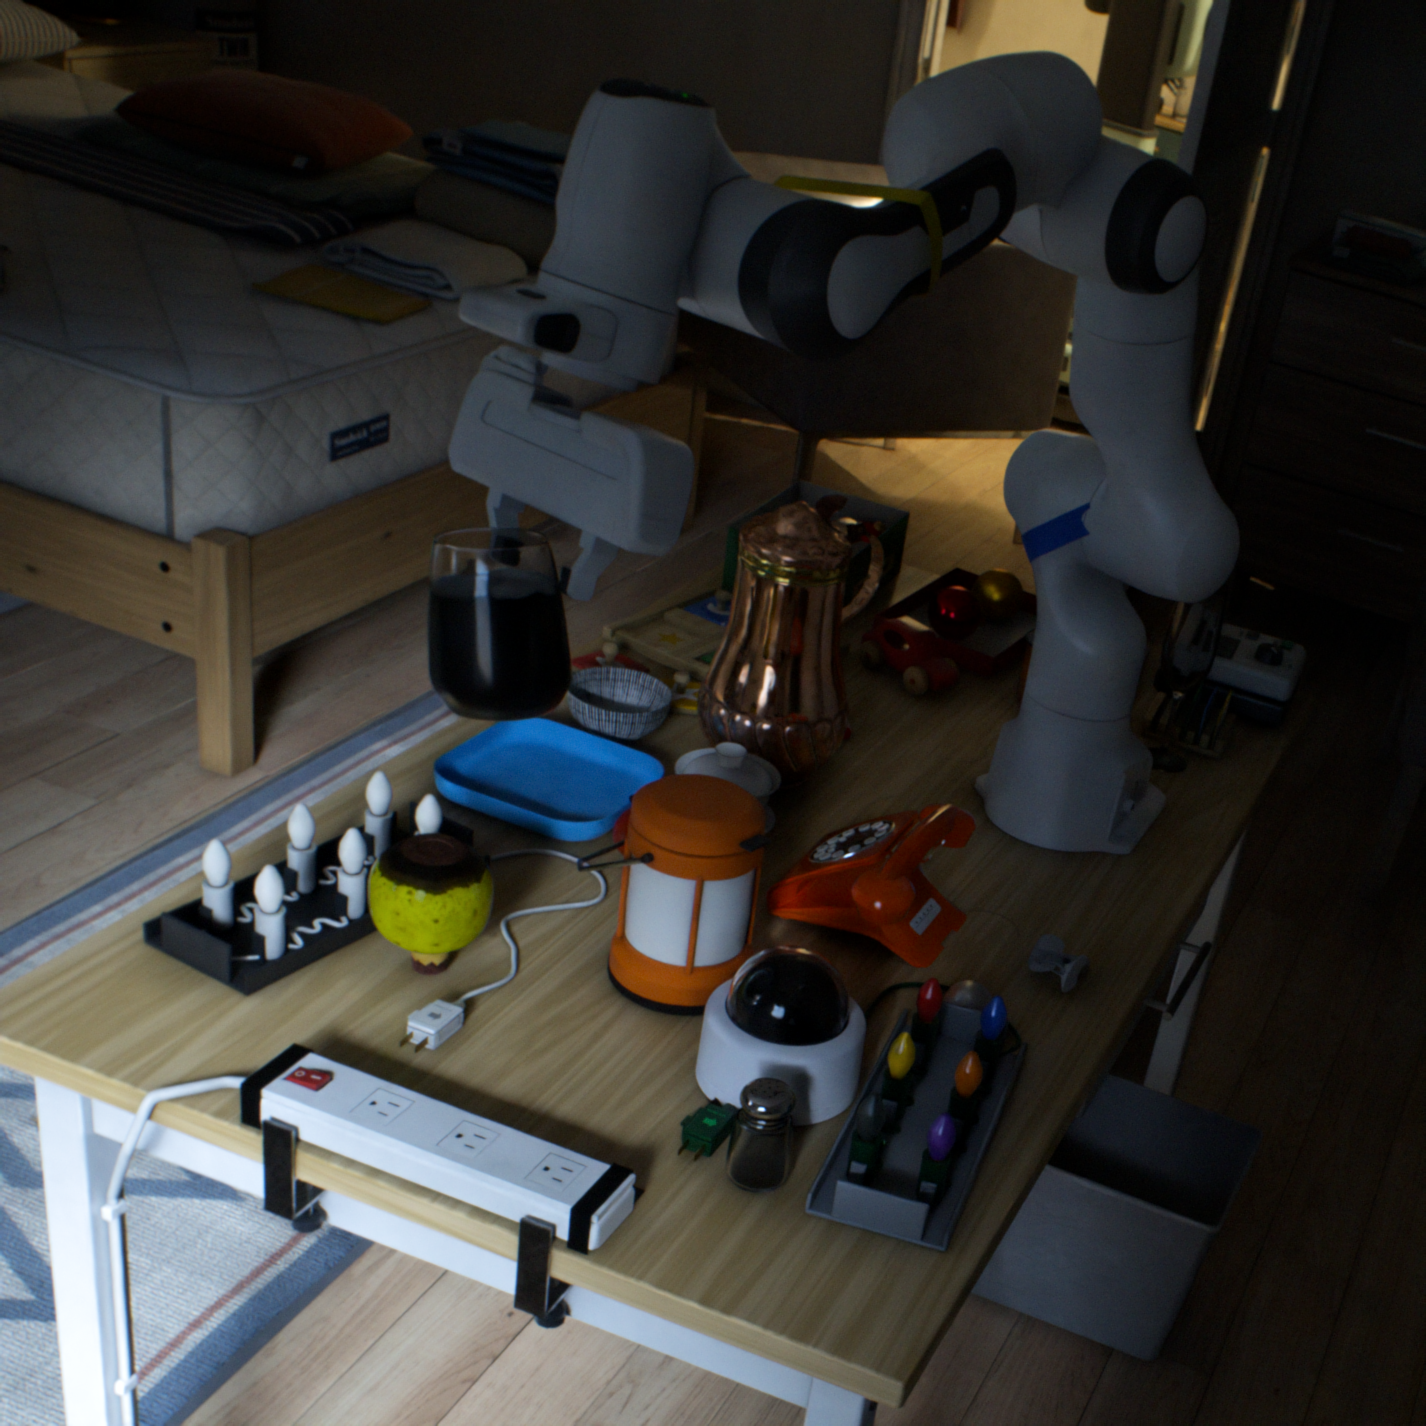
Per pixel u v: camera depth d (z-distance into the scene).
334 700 3.451
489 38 5.116
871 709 2.163
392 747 3.347
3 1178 2.295
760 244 1.244
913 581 2.513
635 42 5.013
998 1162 1.522
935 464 5.282
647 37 4.998
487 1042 1.510
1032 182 1.461
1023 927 1.835
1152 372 1.715
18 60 4.187
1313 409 4.460
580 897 1.712
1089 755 1.942
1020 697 2.252
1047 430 1.881
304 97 3.913
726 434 5.117
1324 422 4.466
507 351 1.314
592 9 5.005
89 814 2.983
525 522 3.780
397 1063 1.465
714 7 4.916
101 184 3.615
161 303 3.164
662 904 1.548
